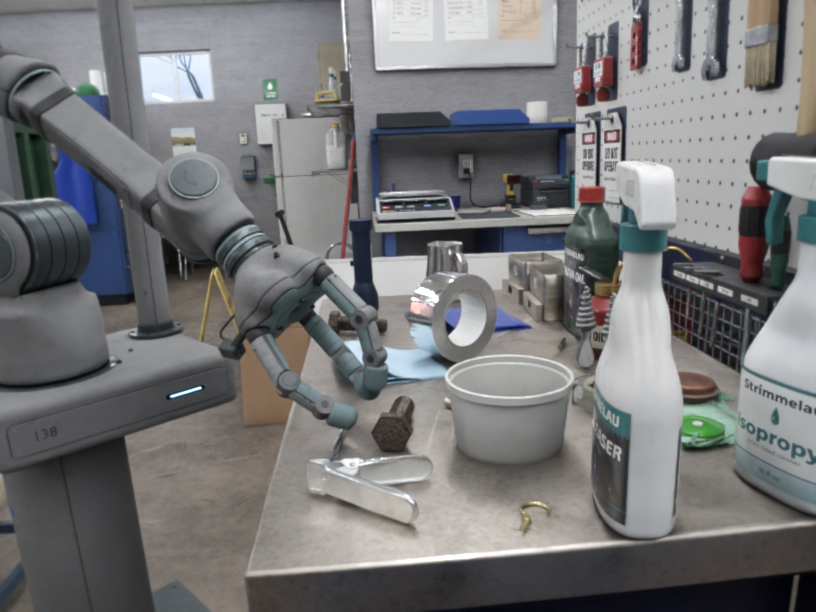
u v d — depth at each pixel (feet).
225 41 24.033
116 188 2.449
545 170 10.804
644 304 1.460
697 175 2.545
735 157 2.270
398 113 9.396
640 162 1.519
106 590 2.982
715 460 1.861
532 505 1.669
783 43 1.959
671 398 1.409
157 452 8.759
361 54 10.135
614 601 1.860
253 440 9.045
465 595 1.487
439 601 1.485
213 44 24.021
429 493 1.752
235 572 6.091
